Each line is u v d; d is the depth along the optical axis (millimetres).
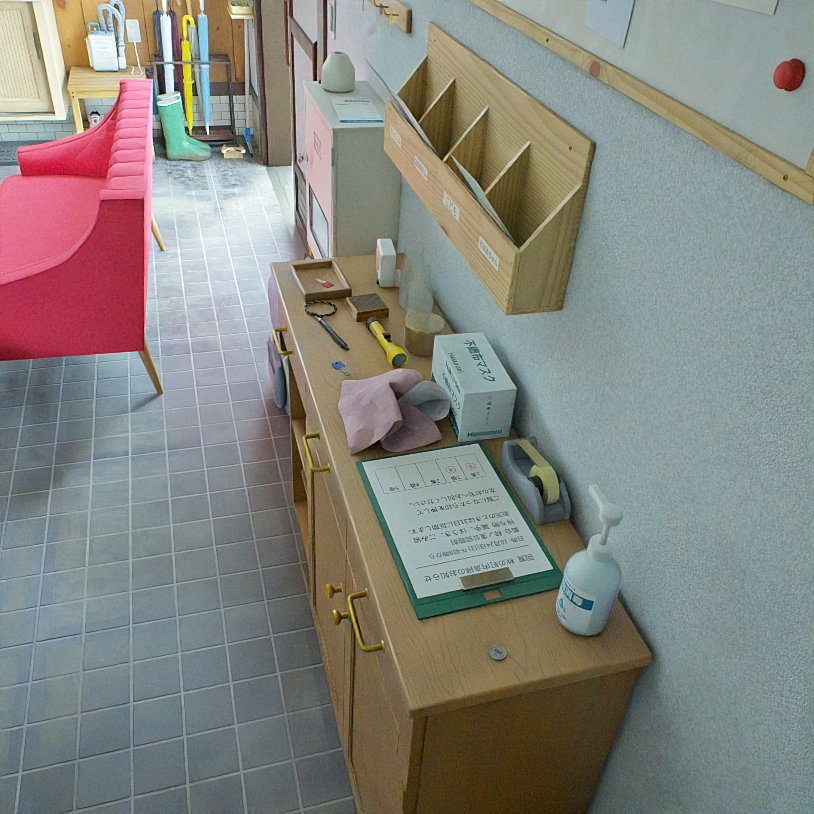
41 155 3354
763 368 807
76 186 3262
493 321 1505
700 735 997
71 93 4336
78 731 1819
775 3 723
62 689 1899
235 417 2780
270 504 2443
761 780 891
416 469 1320
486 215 1237
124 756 1777
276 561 2260
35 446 2594
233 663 1984
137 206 2385
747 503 856
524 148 1244
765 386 807
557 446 1298
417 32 1736
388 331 1678
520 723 1090
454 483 1298
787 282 761
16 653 1972
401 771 1131
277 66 4405
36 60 4210
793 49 711
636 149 979
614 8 972
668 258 941
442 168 1396
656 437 1012
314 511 1790
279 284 1814
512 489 1303
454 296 1706
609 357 1102
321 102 2022
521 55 1256
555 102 1166
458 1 1485
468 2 1439
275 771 1770
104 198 2354
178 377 2951
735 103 790
